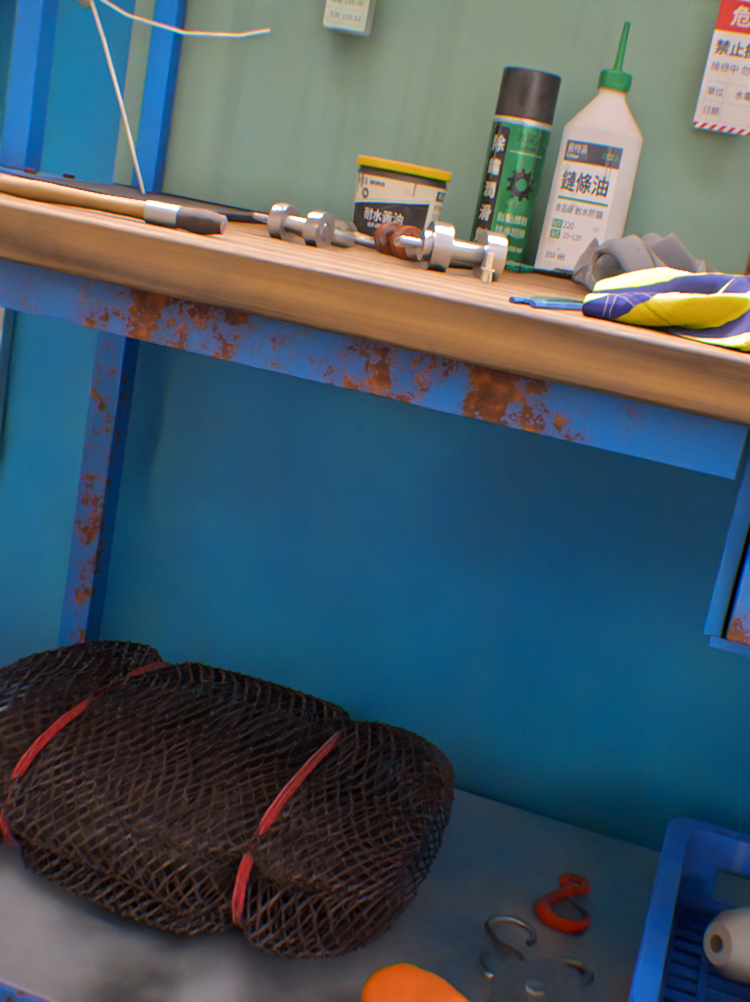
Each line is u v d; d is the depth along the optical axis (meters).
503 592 1.574
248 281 0.854
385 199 1.347
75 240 0.886
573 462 1.519
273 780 1.251
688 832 1.349
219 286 0.860
